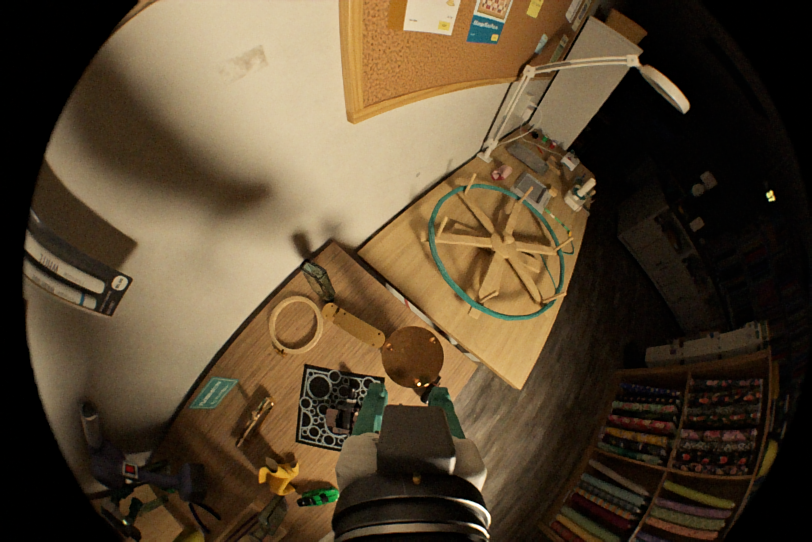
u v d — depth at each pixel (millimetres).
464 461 75
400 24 142
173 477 117
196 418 226
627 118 3948
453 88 319
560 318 1478
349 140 271
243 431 238
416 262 552
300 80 143
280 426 268
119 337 92
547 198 762
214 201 160
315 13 87
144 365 137
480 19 191
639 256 1837
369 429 113
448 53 232
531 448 1087
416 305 517
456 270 563
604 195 2409
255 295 320
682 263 1361
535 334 534
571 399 1250
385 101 239
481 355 491
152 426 159
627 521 380
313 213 325
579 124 861
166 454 164
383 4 108
